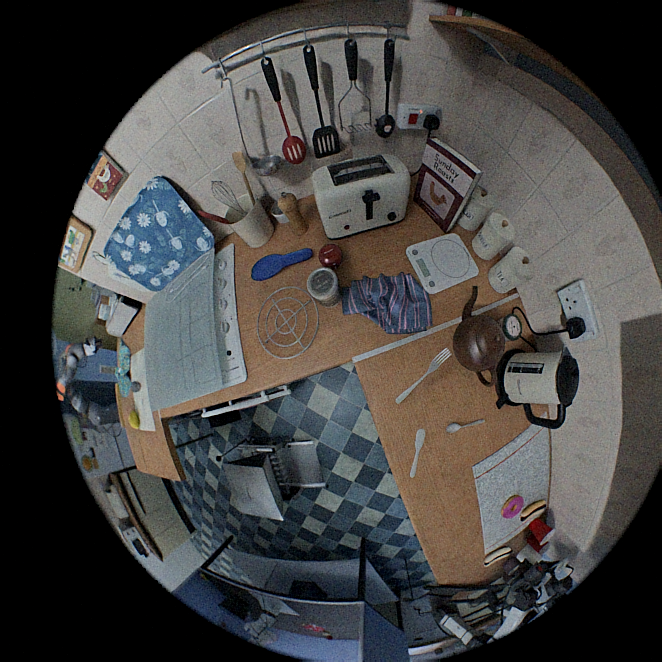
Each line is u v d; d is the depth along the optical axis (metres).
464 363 0.407
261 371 0.477
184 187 0.277
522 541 0.325
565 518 0.229
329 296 0.423
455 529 0.380
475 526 0.376
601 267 0.185
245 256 0.541
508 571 0.235
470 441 0.439
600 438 0.198
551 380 0.272
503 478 0.406
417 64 0.169
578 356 0.306
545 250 0.344
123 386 0.415
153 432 0.417
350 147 0.438
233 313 0.497
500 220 0.414
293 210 0.442
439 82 0.223
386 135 0.370
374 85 0.237
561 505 0.281
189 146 0.183
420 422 0.453
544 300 0.405
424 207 0.548
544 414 0.437
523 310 0.503
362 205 0.424
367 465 1.244
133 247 0.262
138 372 0.464
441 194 0.444
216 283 0.519
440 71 0.183
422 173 0.443
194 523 0.968
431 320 0.495
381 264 0.526
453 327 0.495
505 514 0.347
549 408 0.438
